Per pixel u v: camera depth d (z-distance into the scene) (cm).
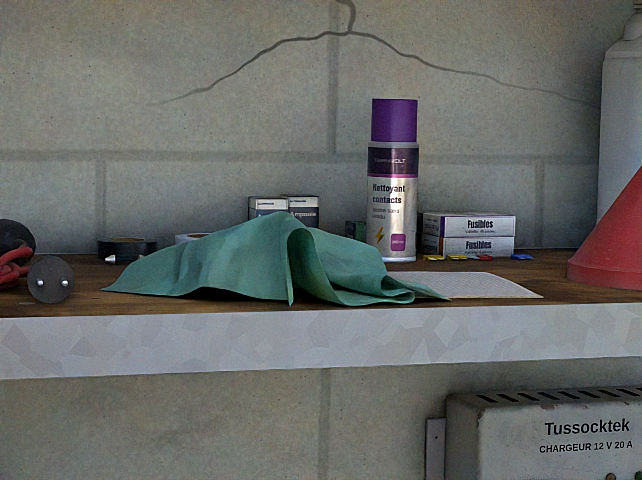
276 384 173.3
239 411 172.3
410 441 179.1
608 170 173.1
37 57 161.7
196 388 170.5
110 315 121.0
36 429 165.3
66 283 125.4
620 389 183.4
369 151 164.0
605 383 186.5
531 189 181.0
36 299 129.6
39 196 163.1
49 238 163.9
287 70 170.4
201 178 168.5
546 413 173.6
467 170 178.2
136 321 121.6
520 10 178.5
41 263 126.6
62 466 166.6
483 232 169.7
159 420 169.5
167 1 165.5
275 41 169.6
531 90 179.9
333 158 173.0
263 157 170.4
